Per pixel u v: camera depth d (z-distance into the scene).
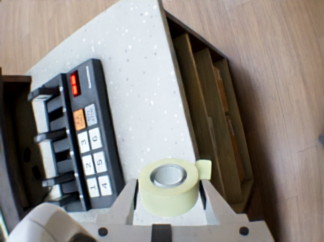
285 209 1.239
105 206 0.549
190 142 0.495
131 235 0.140
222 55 1.187
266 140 1.273
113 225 0.147
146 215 0.547
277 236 1.260
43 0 1.956
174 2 1.444
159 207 0.212
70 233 0.058
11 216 0.562
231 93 1.233
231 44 1.322
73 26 1.792
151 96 0.525
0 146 0.555
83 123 0.554
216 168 0.742
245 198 0.974
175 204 0.210
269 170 1.273
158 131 0.523
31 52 2.039
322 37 1.100
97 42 0.578
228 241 0.136
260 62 1.263
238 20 1.296
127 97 0.550
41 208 0.055
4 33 2.312
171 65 0.503
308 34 1.137
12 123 0.758
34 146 0.705
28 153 0.709
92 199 0.565
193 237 0.140
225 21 1.326
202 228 0.147
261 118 1.279
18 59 2.145
